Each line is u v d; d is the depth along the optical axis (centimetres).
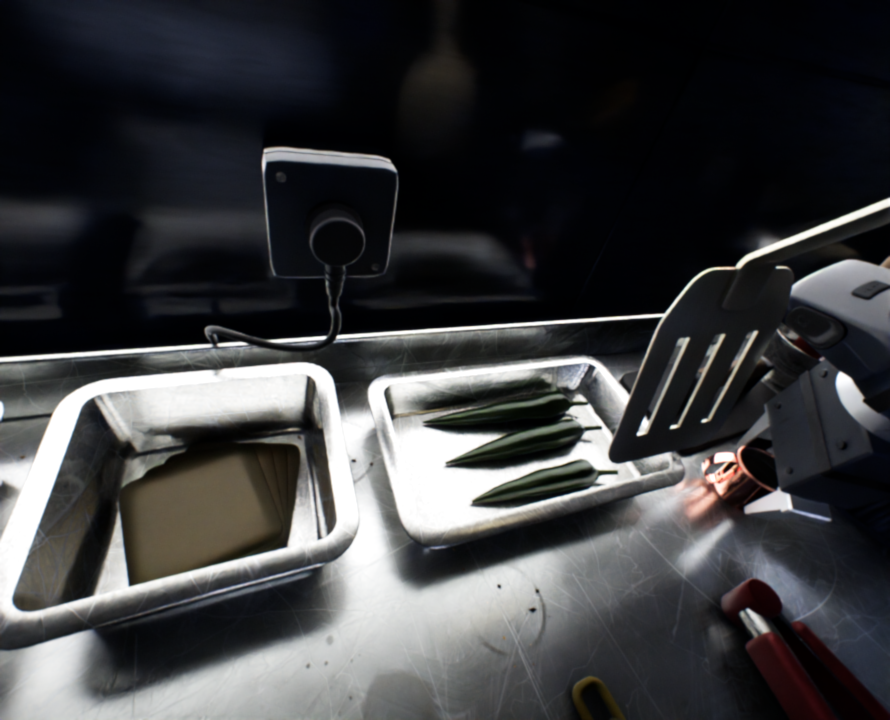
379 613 27.9
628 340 53.6
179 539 27.3
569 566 32.7
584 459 38.1
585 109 33.0
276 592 27.6
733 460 38.9
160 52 23.0
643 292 51.9
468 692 25.7
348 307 38.9
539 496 36.7
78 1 20.9
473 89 29.3
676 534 36.8
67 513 24.6
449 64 27.8
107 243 28.6
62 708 22.2
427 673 26.0
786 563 36.9
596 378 45.5
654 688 27.9
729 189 44.3
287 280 34.9
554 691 26.7
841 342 25.3
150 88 23.9
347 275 31.4
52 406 33.1
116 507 29.3
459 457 37.1
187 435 33.1
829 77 38.7
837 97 40.6
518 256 41.3
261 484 31.0
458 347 43.8
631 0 28.8
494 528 29.6
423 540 28.0
